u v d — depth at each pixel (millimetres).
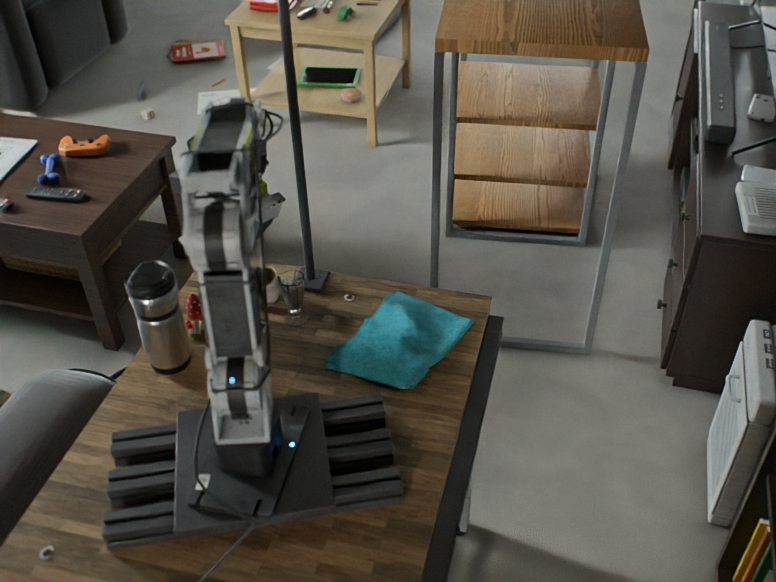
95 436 1351
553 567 1994
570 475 2201
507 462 2235
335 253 2945
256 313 1117
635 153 3455
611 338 2603
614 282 2813
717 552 2023
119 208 2483
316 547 1192
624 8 2094
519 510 2118
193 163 1050
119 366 2521
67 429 1527
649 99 3820
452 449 1327
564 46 1933
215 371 1139
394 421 1372
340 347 1497
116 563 1174
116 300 2574
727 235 2071
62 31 3694
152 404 1404
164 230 2855
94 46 3941
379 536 1205
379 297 1613
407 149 3490
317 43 3277
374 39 3182
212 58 4166
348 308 1589
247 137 1115
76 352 2568
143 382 1443
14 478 1426
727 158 2351
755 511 1767
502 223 2969
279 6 1281
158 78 4014
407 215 3122
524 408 2382
